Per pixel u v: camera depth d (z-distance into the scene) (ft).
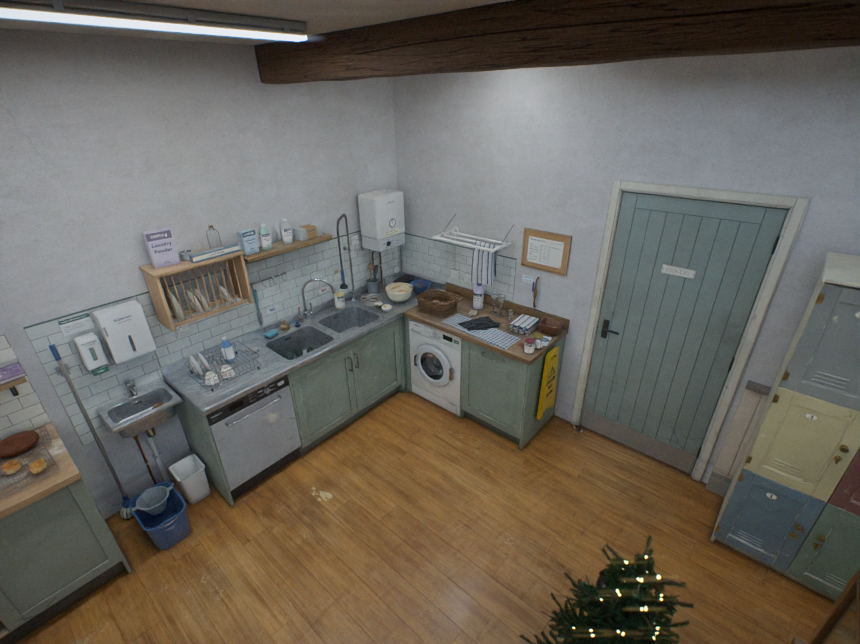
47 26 6.645
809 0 3.923
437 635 7.756
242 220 10.446
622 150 9.218
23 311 7.879
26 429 8.400
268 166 10.538
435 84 11.672
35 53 7.040
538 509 10.065
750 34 4.255
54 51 7.197
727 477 10.091
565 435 12.226
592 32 5.138
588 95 9.274
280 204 11.071
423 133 12.518
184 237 9.573
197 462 10.602
